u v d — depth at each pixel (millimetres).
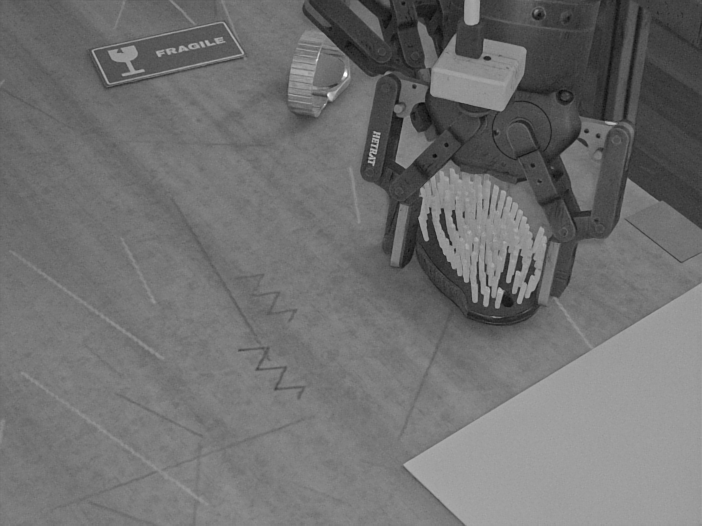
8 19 1012
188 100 933
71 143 898
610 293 788
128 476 692
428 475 689
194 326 771
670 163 2129
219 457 700
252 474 692
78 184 867
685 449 700
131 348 759
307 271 804
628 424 713
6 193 860
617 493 679
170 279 800
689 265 805
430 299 786
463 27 647
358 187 862
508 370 744
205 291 792
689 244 818
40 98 937
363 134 903
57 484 688
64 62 969
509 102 705
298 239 825
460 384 736
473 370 744
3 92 942
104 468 695
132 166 880
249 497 681
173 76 955
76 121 916
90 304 785
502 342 759
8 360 752
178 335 766
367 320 773
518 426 712
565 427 712
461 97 653
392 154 780
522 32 691
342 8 785
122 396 732
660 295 786
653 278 797
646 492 680
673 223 832
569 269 751
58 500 681
